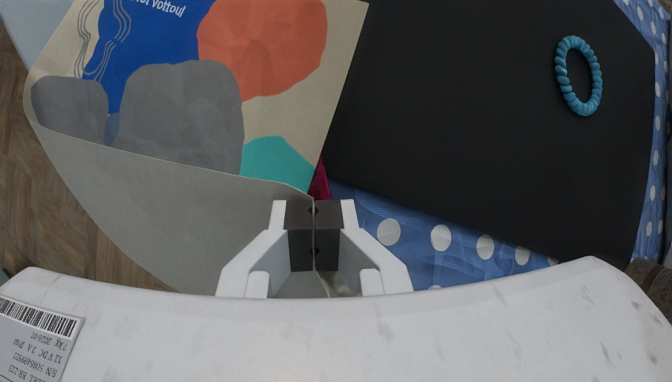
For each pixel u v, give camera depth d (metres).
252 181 0.100
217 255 0.130
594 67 0.147
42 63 0.112
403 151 0.149
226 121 0.144
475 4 0.146
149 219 0.118
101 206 0.116
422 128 0.148
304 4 0.128
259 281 0.066
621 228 0.163
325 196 0.144
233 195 0.107
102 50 0.136
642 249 0.172
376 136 0.147
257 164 0.143
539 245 0.157
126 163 0.097
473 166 0.151
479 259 0.159
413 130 0.148
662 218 0.173
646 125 0.160
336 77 0.126
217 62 0.143
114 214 0.119
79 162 0.098
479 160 0.151
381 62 0.145
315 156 0.135
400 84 0.146
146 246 0.133
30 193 0.919
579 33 0.151
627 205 0.162
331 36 0.124
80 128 0.136
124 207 0.114
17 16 0.127
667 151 0.161
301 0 0.128
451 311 0.052
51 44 0.116
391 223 0.155
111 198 0.111
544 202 0.156
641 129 0.160
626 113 0.158
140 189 0.106
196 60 0.142
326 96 0.129
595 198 0.159
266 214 0.116
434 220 0.156
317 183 0.144
